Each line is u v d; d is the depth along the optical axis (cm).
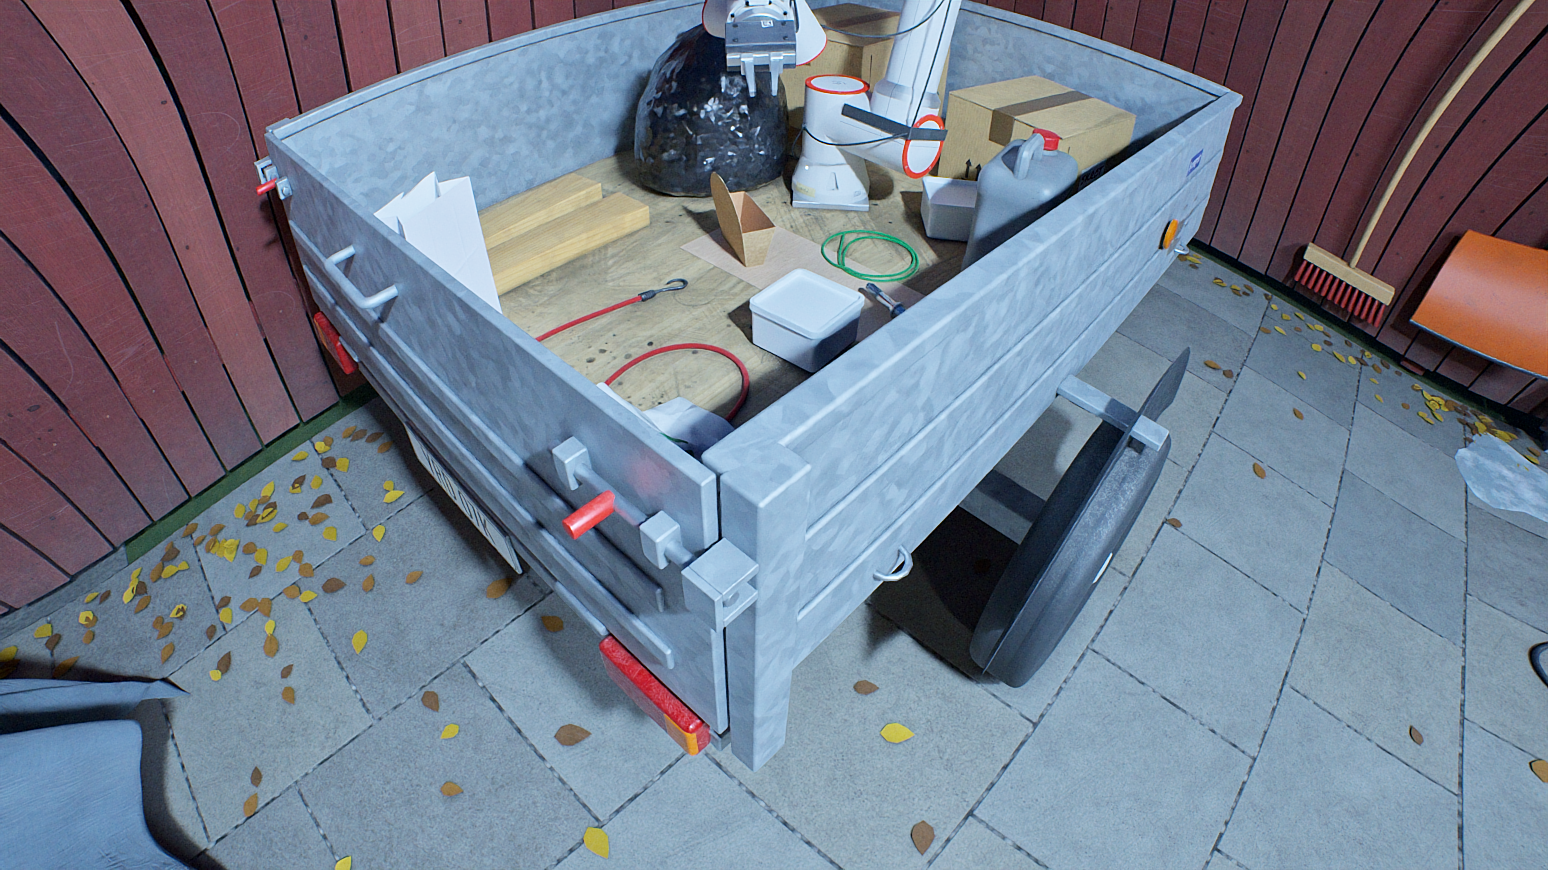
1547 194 145.9
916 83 109.3
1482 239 155.2
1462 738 103.9
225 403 135.7
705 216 129.6
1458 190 156.9
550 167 140.9
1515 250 151.6
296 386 149.9
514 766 107.3
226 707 107.6
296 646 119.1
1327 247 194.0
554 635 125.3
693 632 54.3
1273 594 130.5
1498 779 98.4
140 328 111.2
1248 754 106.0
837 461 52.3
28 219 89.3
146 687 98.4
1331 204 185.8
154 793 94.0
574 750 110.1
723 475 41.0
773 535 42.4
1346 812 95.7
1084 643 124.8
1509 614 123.4
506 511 77.3
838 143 123.0
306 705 110.7
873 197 136.7
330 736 107.1
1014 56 149.9
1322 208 189.0
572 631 126.0
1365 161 170.9
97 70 87.0
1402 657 116.6
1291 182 193.0
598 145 146.9
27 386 98.8
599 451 48.9
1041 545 91.6
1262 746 106.6
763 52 79.6
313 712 109.9
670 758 110.0
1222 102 109.2
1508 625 121.3
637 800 104.7
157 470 126.7
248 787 97.5
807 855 99.1
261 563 131.8
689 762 109.6
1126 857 95.5
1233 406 173.2
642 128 125.7
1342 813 95.6
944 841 100.3
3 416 98.1
